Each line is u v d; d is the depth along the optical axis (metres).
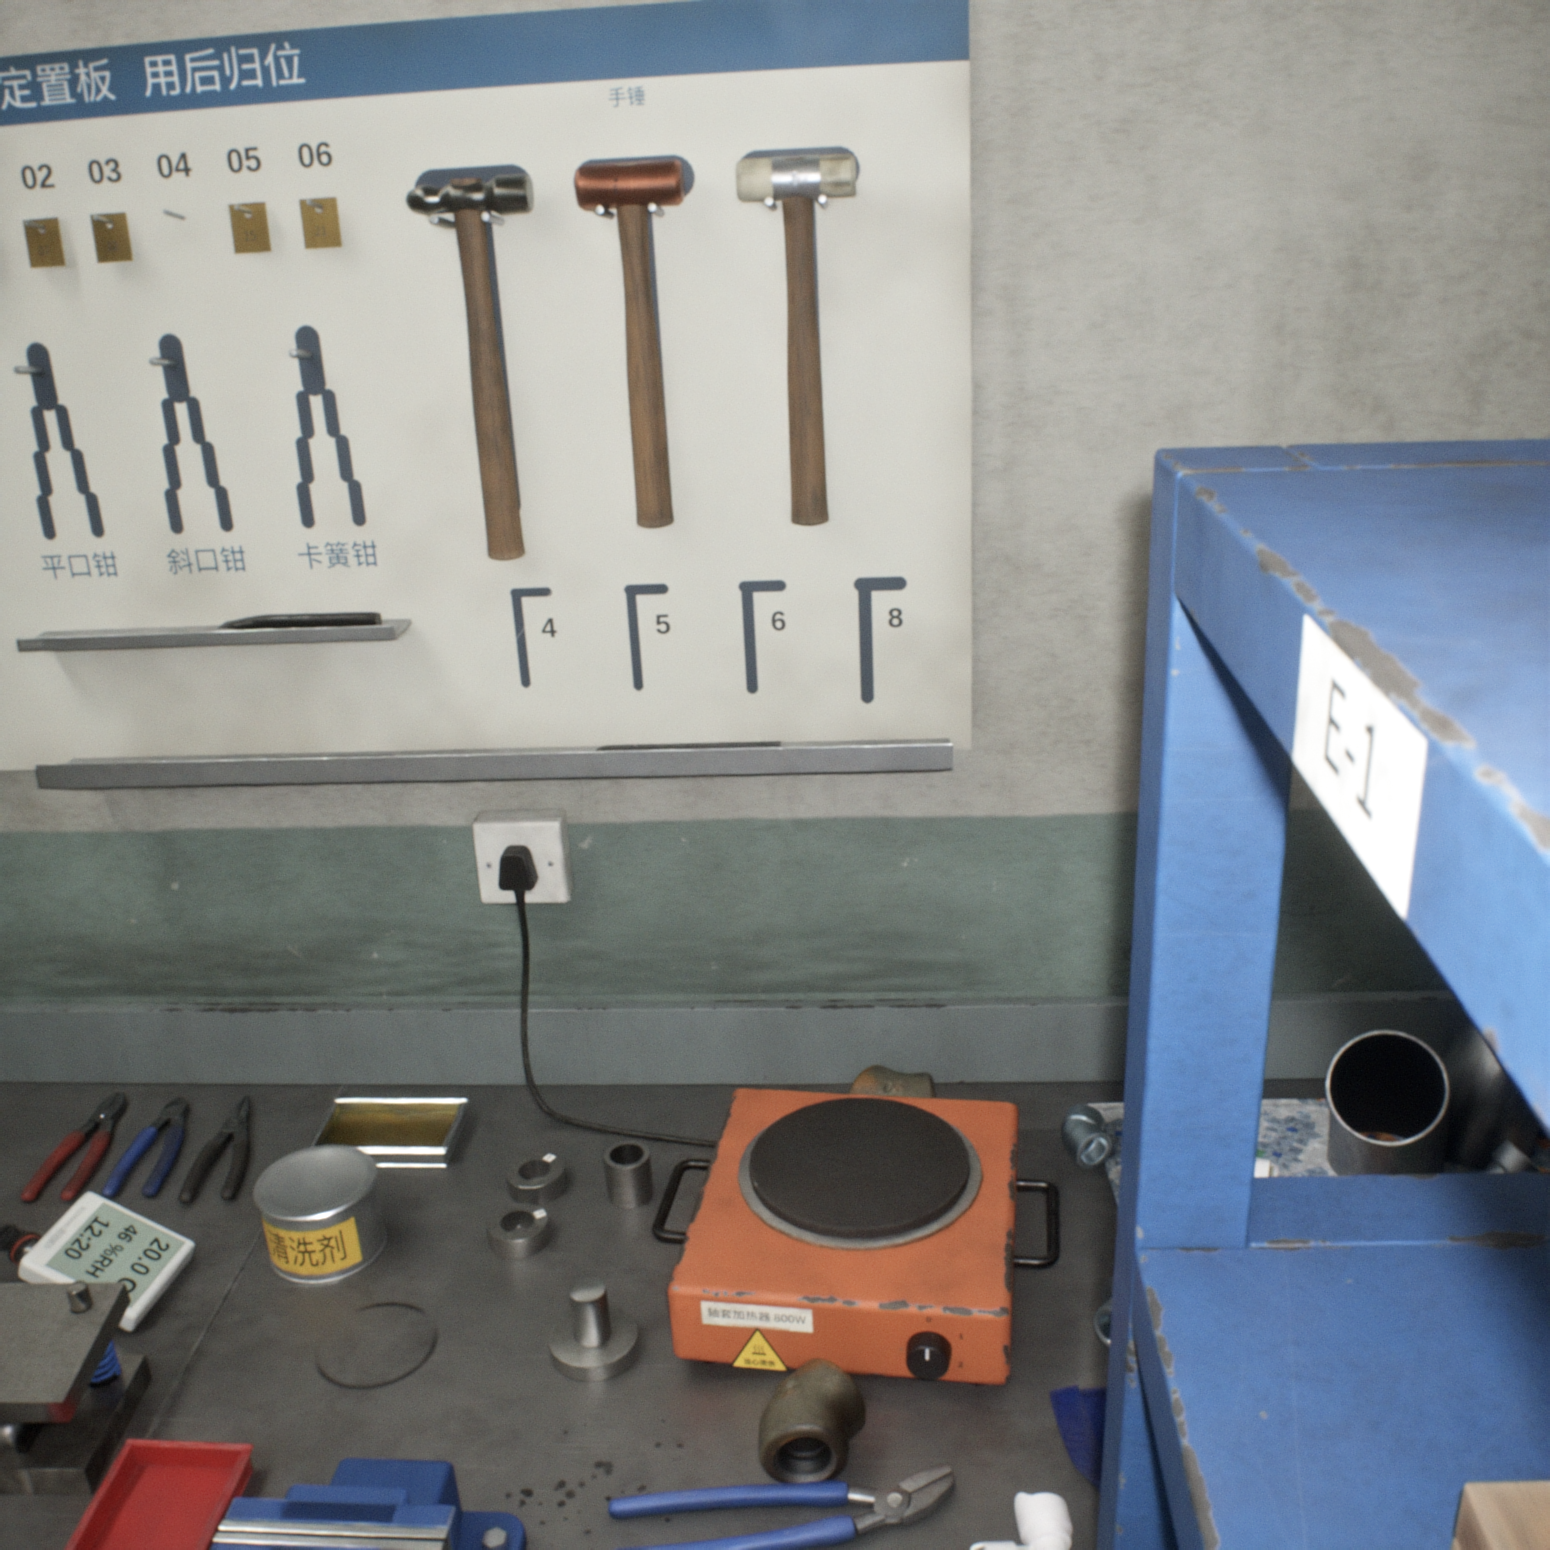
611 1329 1.203
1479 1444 0.547
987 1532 1.020
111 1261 1.264
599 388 1.301
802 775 1.441
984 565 1.355
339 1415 1.147
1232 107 1.200
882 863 1.470
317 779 1.384
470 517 1.351
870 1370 1.141
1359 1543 0.510
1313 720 0.371
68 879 1.535
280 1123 1.520
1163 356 1.277
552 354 1.293
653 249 1.255
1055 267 1.256
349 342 1.299
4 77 1.232
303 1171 1.322
